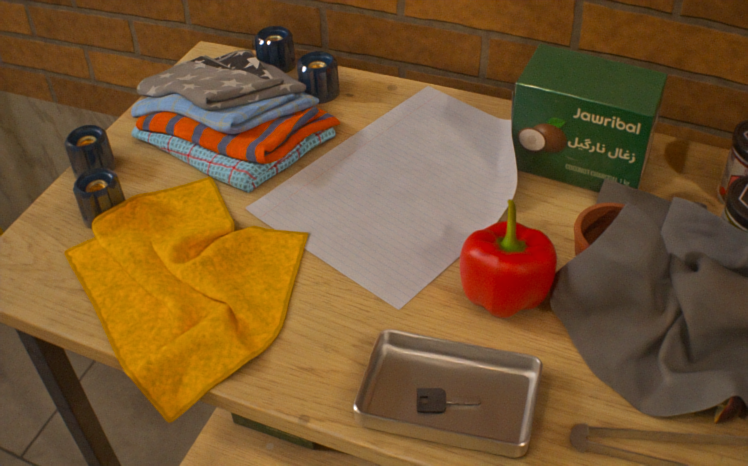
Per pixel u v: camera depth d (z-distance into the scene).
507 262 0.679
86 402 0.951
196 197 0.857
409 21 0.992
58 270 0.788
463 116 0.950
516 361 0.676
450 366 0.687
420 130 0.932
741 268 0.716
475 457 0.625
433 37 0.994
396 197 0.849
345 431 0.647
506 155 0.878
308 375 0.689
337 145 0.918
